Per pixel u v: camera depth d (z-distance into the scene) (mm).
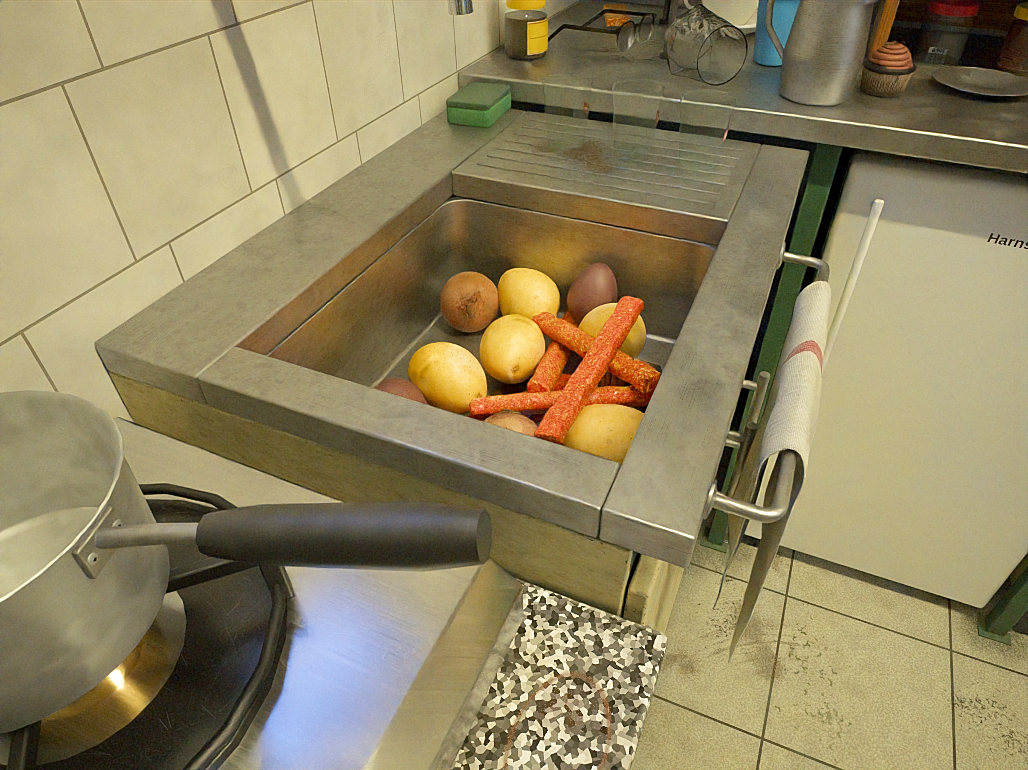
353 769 337
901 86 886
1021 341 940
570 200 781
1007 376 978
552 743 414
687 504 428
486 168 829
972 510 1140
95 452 365
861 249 912
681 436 474
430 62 931
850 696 1188
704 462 455
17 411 351
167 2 550
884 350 1033
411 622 398
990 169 886
